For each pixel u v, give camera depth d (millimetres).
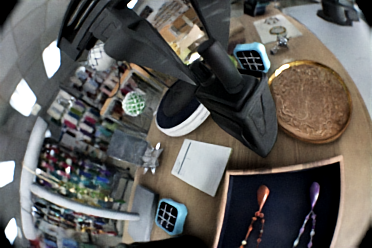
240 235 132
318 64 132
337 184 60
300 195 104
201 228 185
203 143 278
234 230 144
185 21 3607
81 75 1518
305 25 203
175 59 91
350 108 67
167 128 343
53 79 1993
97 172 1556
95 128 1641
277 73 213
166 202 249
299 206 97
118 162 2892
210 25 55
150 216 267
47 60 1252
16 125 789
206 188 219
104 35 51
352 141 59
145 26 74
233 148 229
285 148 157
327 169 86
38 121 134
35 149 122
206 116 306
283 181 135
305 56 166
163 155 375
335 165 76
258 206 143
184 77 94
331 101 105
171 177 308
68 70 2724
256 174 162
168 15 4712
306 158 123
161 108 432
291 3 986
